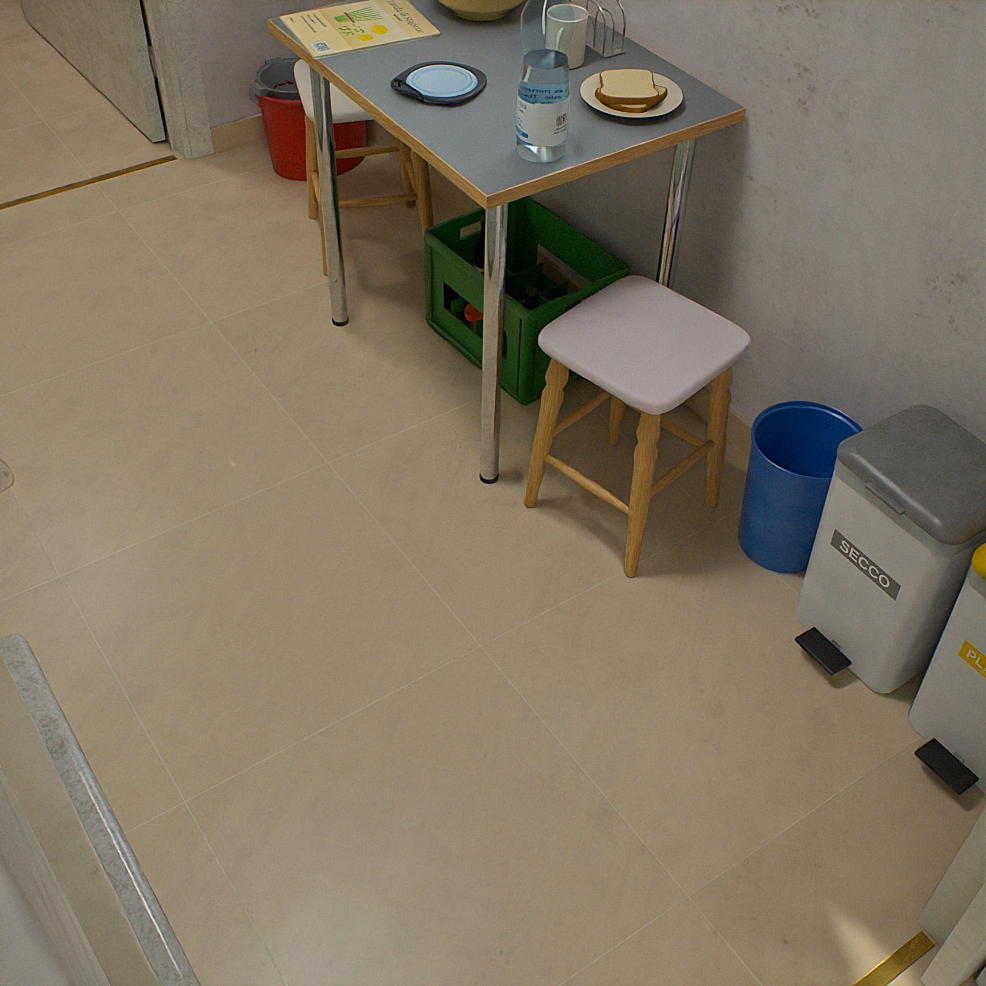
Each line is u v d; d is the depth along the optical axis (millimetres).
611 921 1870
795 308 2334
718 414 2321
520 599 2330
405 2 2487
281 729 2107
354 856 1939
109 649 2223
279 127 3290
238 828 1969
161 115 3667
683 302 2277
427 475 2570
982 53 1777
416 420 2696
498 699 2163
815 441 2372
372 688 2174
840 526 2078
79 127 3603
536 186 2019
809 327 2322
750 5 2125
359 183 3411
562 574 2379
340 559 2394
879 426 2029
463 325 2804
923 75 1879
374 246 3186
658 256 2639
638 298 2286
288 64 3344
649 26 2370
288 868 1921
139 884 1010
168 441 2628
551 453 2628
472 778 2046
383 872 1920
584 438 2665
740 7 2147
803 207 2210
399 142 3157
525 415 2716
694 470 2600
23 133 3570
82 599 2306
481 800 2016
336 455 2608
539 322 2590
